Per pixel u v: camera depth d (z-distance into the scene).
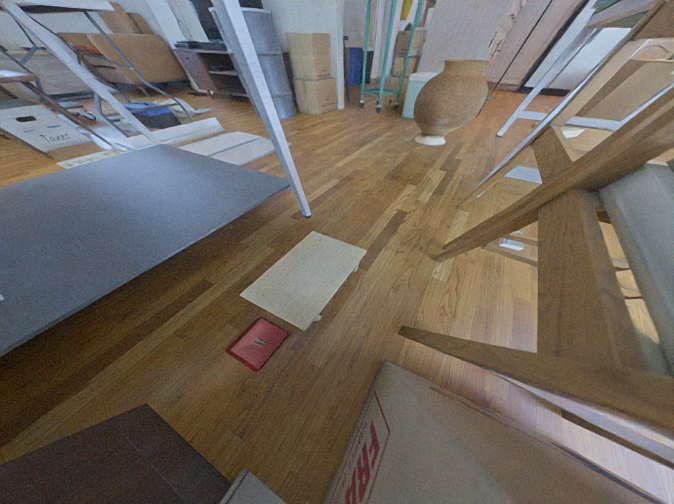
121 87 2.560
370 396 0.376
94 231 0.442
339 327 0.494
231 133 1.446
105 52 1.929
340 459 0.338
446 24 1.485
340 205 0.862
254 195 0.555
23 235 0.430
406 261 0.647
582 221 0.218
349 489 0.251
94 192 0.552
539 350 0.169
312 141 1.404
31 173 1.014
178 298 0.542
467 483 0.121
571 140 0.496
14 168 1.049
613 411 0.108
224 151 1.219
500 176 0.649
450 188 0.979
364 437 0.297
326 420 0.372
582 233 0.208
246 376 0.419
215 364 0.433
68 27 2.061
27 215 0.478
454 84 1.011
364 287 0.576
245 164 1.128
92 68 2.229
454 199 0.910
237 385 0.408
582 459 0.290
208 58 1.911
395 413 0.251
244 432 0.359
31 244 0.412
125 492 0.249
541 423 0.375
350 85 3.139
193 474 0.304
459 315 0.521
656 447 0.237
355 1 2.593
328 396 0.398
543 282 0.213
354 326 0.496
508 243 0.711
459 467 0.132
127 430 0.321
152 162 0.691
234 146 1.286
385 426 0.256
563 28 2.607
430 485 0.145
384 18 3.239
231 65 2.098
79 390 0.398
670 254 0.149
